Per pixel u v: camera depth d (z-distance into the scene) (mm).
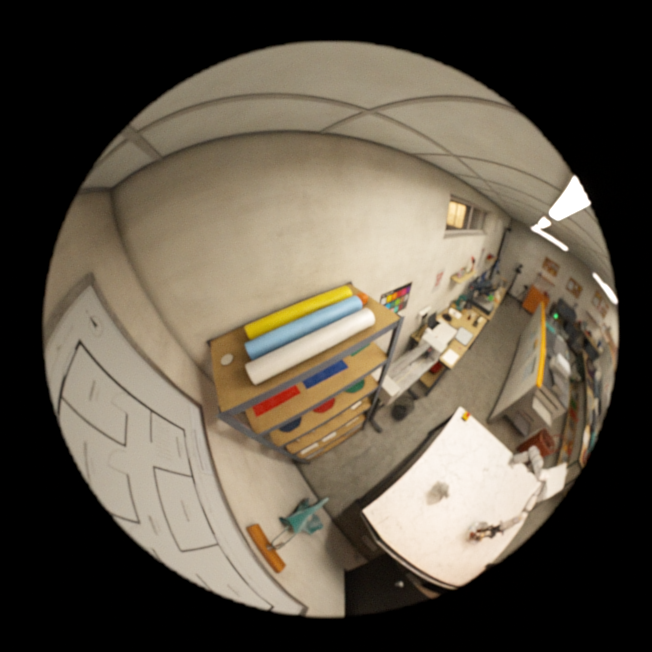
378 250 987
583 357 1046
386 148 580
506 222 2747
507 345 2719
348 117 291
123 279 290
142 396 262
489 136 157
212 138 258
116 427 134
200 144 255
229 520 257
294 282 815
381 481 1506
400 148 568
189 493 218
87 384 96
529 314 3435
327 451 1763
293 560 275
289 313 708
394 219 904
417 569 179
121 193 176
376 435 1941
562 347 1183
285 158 451
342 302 733
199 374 710
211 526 185
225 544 161
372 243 931
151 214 308
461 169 650
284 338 621
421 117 218
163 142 135
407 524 686
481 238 1965
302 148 450
